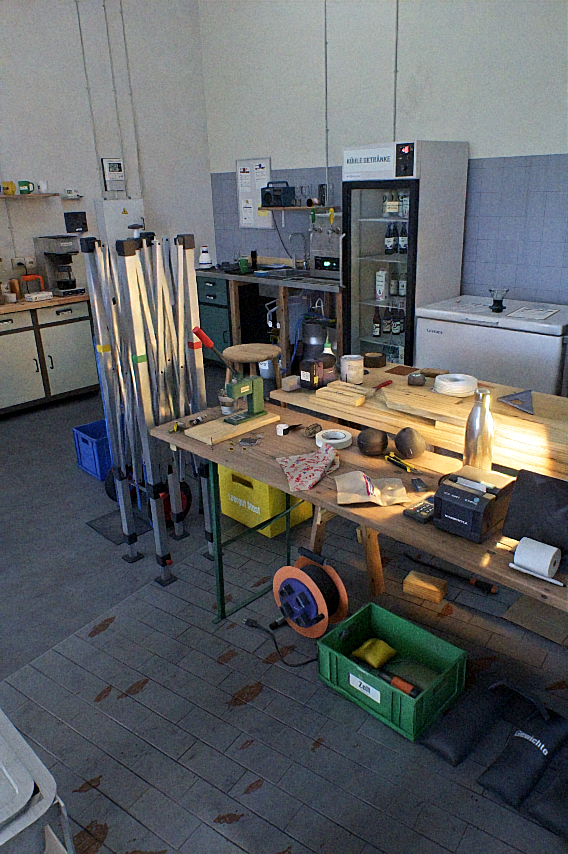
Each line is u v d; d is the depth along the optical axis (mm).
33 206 5049
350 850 1659
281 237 5721
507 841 1667
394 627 2299
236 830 1721
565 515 1493
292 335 5969
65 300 4900
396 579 2772
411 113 4497
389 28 4438
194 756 1949
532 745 1830
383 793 1809
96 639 2470
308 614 2322
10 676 2297
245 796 1816
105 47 5162
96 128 5263
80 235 5376
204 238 6279
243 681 2235
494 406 2445
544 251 4108
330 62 4852
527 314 3750
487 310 3924
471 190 4342
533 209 4084
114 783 1870
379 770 1880
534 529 1536
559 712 2059
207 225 6268
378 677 1998
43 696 2201
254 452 2182
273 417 2449
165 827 1736
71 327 5028
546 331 3531
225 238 6258
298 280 5065
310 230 4721
